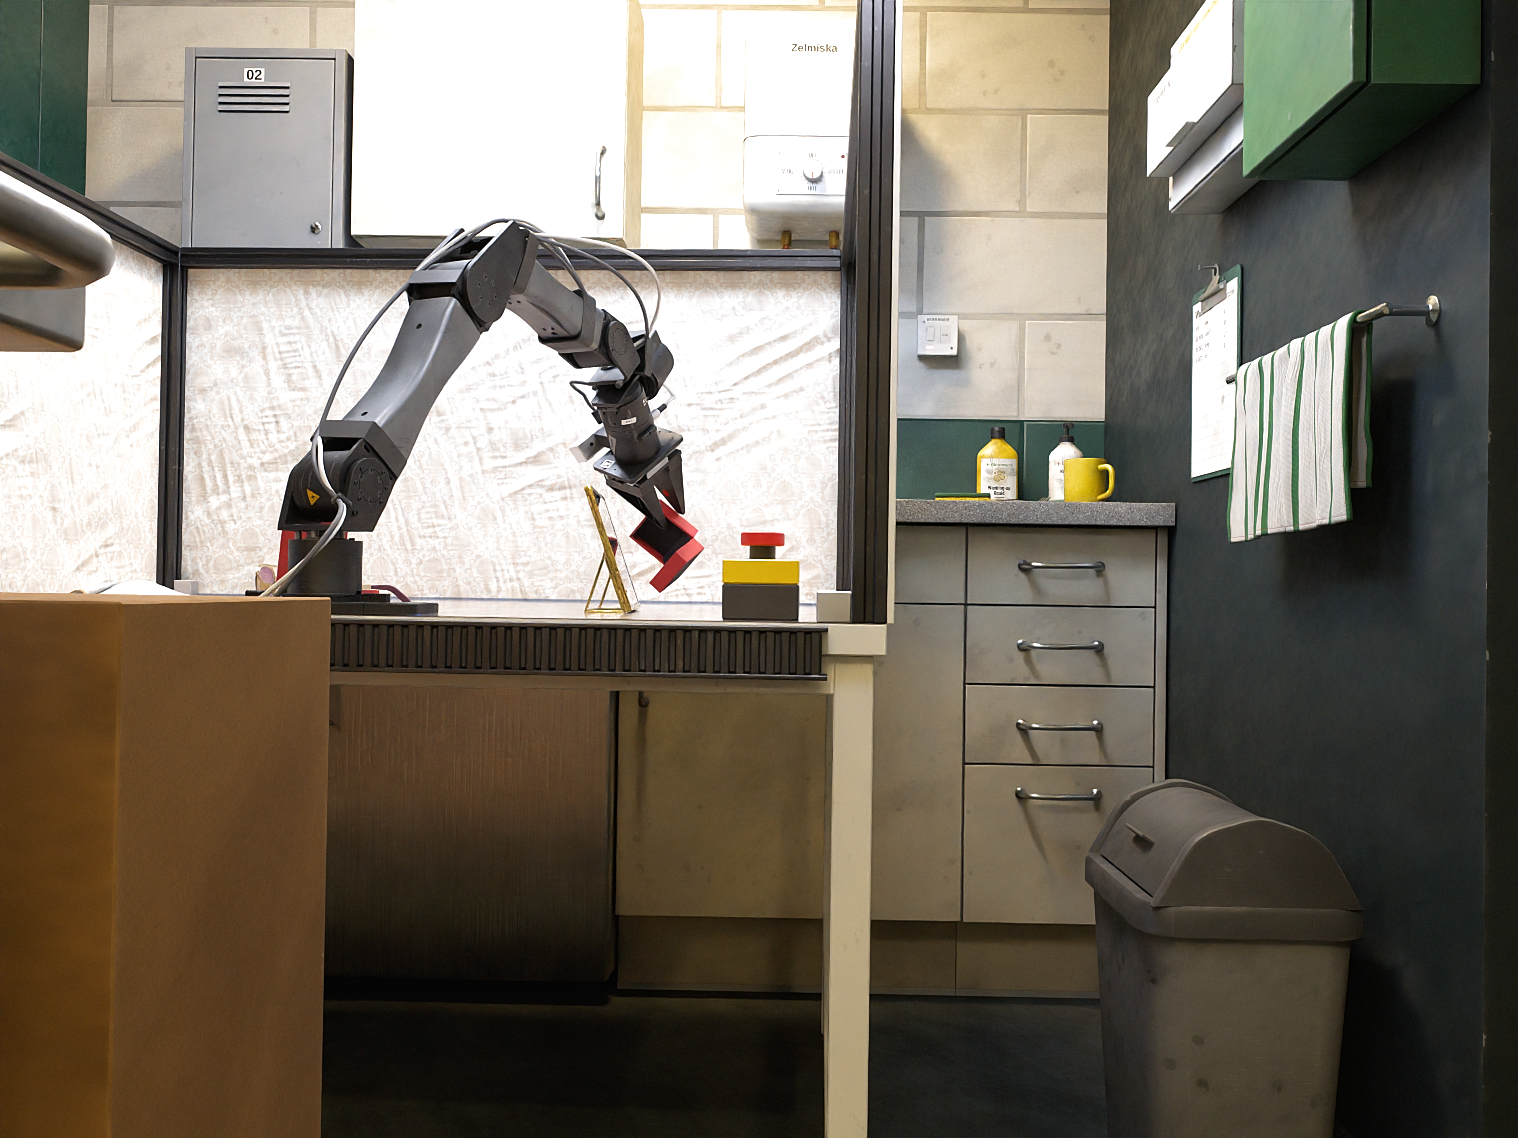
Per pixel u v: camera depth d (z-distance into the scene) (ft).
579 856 7.508
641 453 5.307
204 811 1.641
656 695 7.645
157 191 9.332
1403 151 4.815
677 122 9.280
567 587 7.140
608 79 8.290
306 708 1.992
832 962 3.595
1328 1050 4.775
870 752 3.598
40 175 5.886
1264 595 6.123
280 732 1.889
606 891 7.509
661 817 7.635
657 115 9.283
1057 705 7.609
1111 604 7.612
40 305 1.273
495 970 7.507
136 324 6.909
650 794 7.638
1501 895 4.190
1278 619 5.948
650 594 7.117
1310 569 5.599
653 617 3.867
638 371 5.238
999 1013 7.485
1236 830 4.740
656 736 7.642
